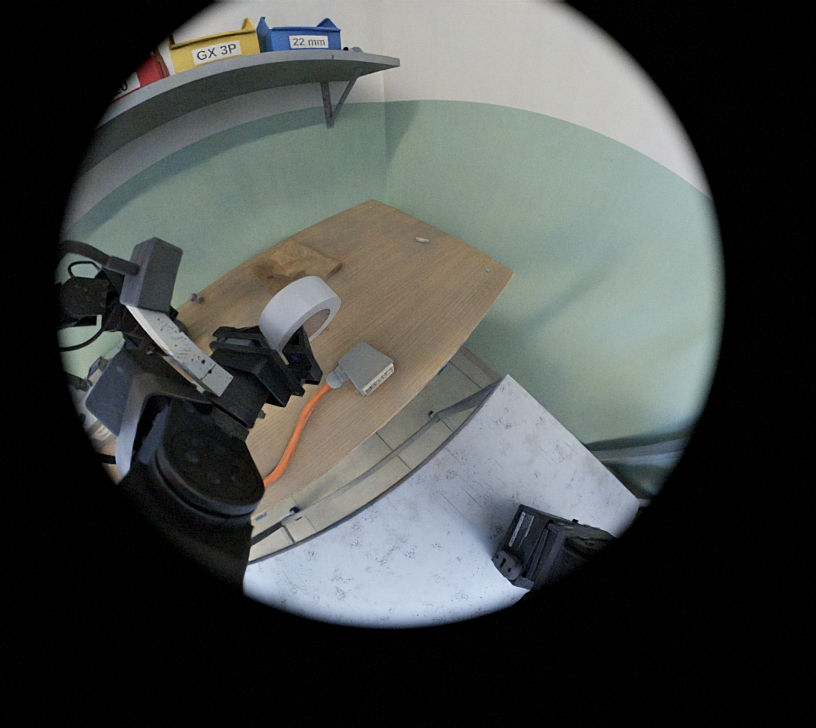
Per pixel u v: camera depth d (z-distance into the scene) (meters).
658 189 0.157
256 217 0.527
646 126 0.118
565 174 0.318
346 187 0.704
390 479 0.704
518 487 0.170
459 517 0.156
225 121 0.299
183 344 0.087
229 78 0.166
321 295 0.218
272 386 0.146
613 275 0.325
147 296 0.060
